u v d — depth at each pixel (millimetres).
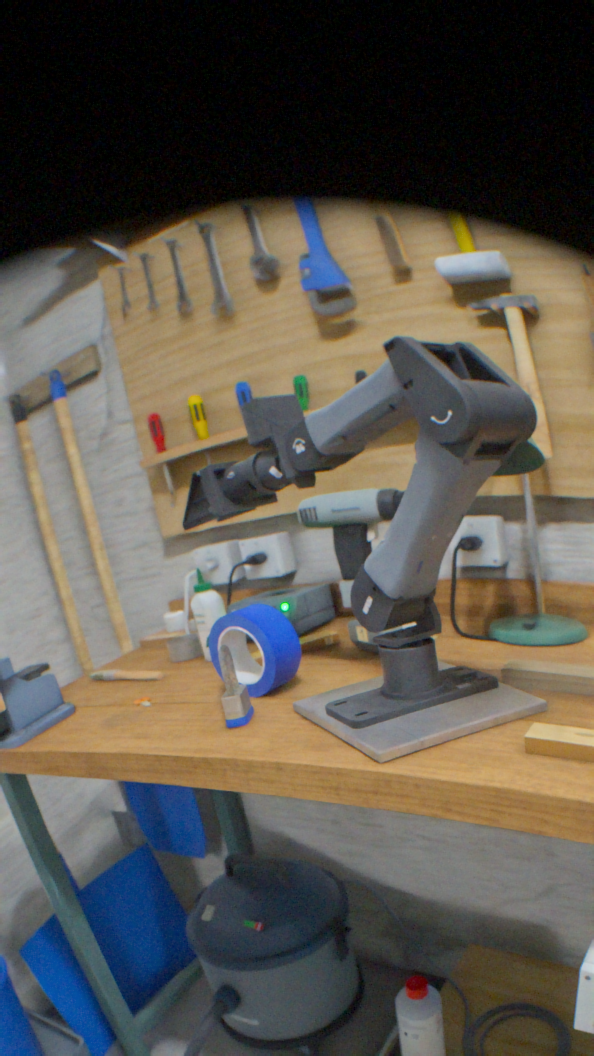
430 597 633
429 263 583
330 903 1369
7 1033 1358
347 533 918
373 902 1637
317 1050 1525
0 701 882
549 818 539
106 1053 1641
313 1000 1394
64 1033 1545
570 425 703
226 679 738
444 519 513
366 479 941
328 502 888
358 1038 1554
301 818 1599
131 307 808
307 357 811
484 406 378
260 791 707
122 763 803
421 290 631
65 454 1226
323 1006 1418
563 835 541
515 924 1437
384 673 686
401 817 1436
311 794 671
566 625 858
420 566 573
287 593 1078
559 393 672
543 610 896
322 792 662
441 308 645
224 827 1646
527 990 1344
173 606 1352
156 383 961
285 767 667
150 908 1778
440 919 1553
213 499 705
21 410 1096
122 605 1455
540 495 813
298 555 1151
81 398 1090
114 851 1955
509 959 1426
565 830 537
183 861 1951
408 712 675
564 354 617
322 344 781
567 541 875
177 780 768
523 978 1373
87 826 1856
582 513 825
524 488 785
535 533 824
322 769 643
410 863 1495
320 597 1082
